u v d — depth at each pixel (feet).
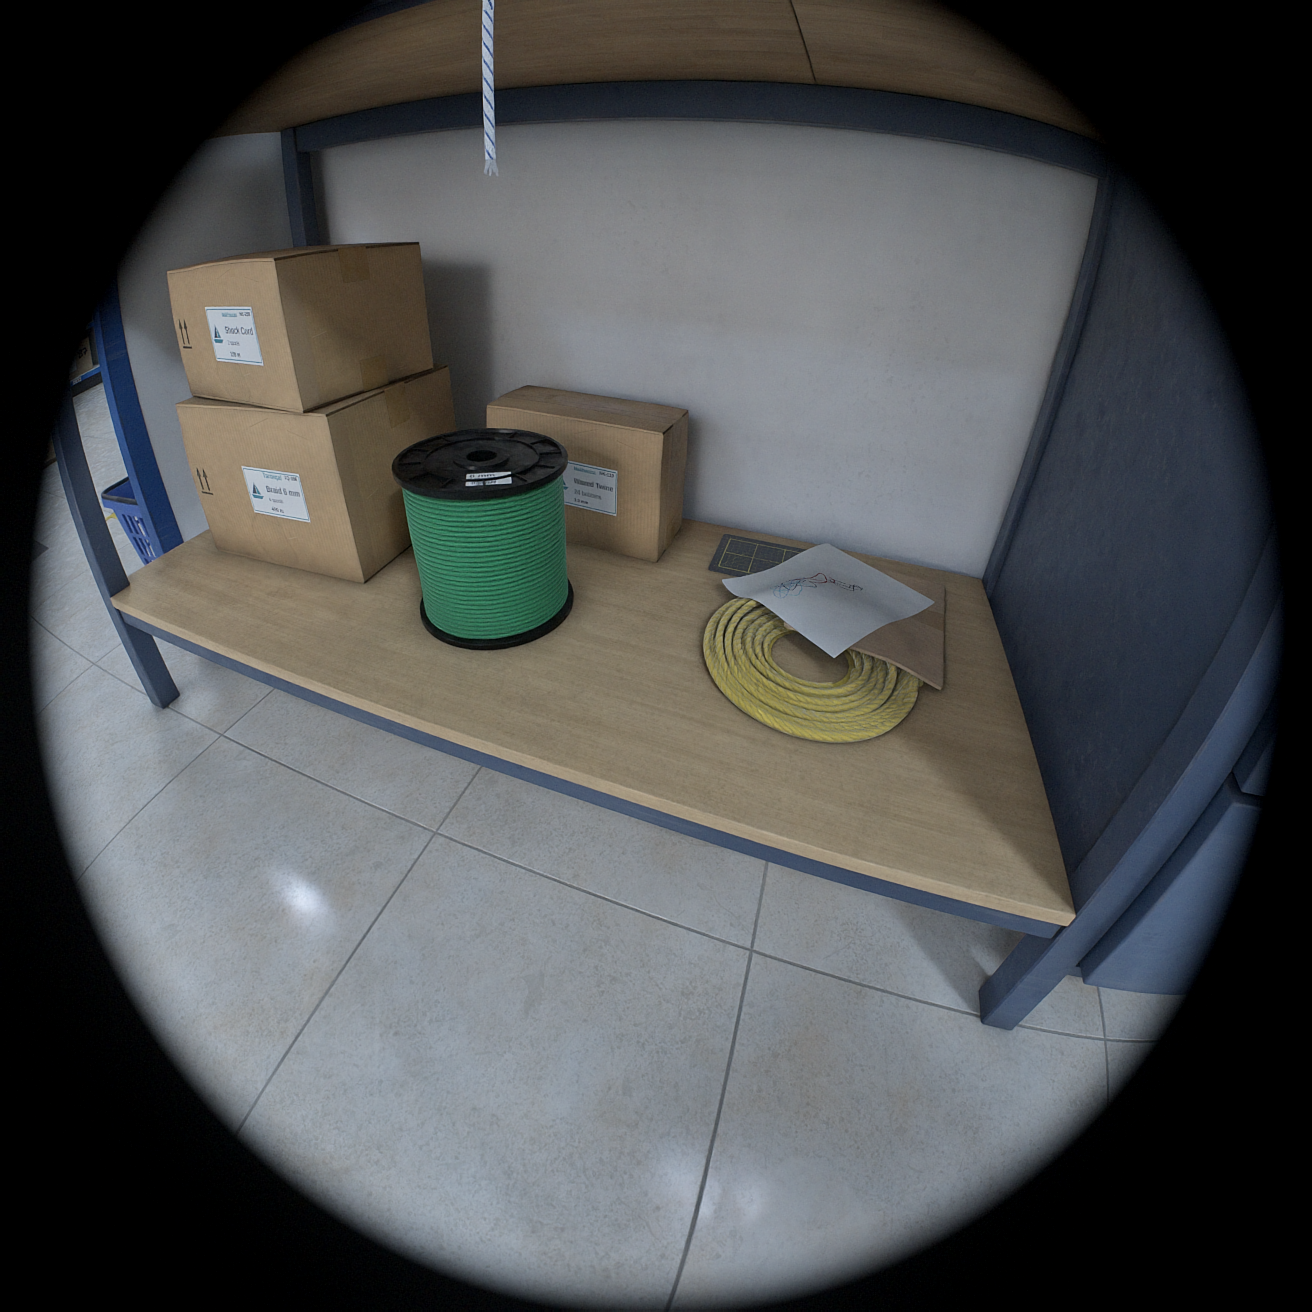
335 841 2.368
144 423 2.724
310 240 3.189
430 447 2.347
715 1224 1.417
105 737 2.670
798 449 3.124
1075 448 2.155
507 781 2.700
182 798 2.444
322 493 2.463
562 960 2.049
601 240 2.894
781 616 2.465
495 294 3.220
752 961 2.079
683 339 3.026
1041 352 2.493
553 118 2.471
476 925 2.131
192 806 2.417
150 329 2.623
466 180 2.929
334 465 2.366
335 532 2.562
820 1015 1.923
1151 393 1.600
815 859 1.692
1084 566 1.941
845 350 2.796
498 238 3.047
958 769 1.930
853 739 2.001
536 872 2.336
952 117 2.001
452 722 1.996
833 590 2.675
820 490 3.198
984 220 2.310
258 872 2.205
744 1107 1.684
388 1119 1.574
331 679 2.134
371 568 2.709
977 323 2.533
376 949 2.016
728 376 3.049
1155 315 1.583
